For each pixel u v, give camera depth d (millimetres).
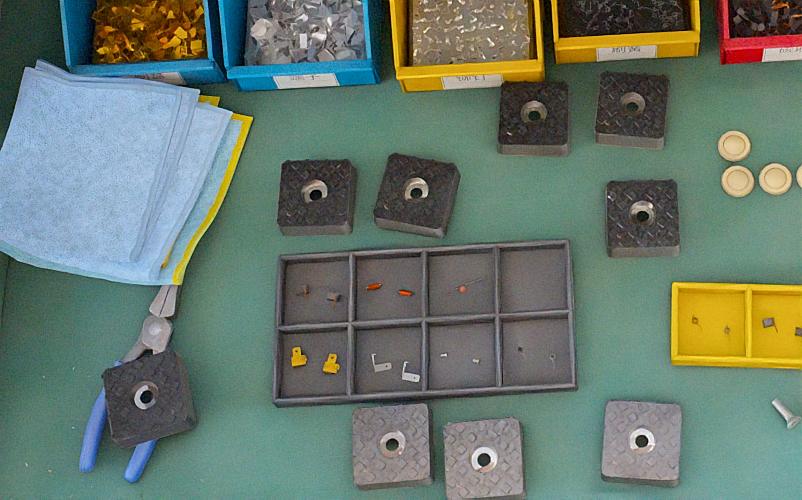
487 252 1011
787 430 960
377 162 1046
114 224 1012
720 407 967
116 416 945
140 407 952
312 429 968
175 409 946
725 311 991
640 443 959
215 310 1003
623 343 987
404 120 1059
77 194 1022
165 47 1063
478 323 992
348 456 960
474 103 1064
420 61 1054
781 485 945
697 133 1050
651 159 1042
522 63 1034
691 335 985
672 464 934
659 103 1040
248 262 1017
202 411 974
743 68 1070
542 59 1037
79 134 1041
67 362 990
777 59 1067
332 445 963
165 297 997
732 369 978
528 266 1008
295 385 977
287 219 1010
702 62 1073
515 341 986
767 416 964
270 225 1028
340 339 990
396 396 961
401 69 1035
